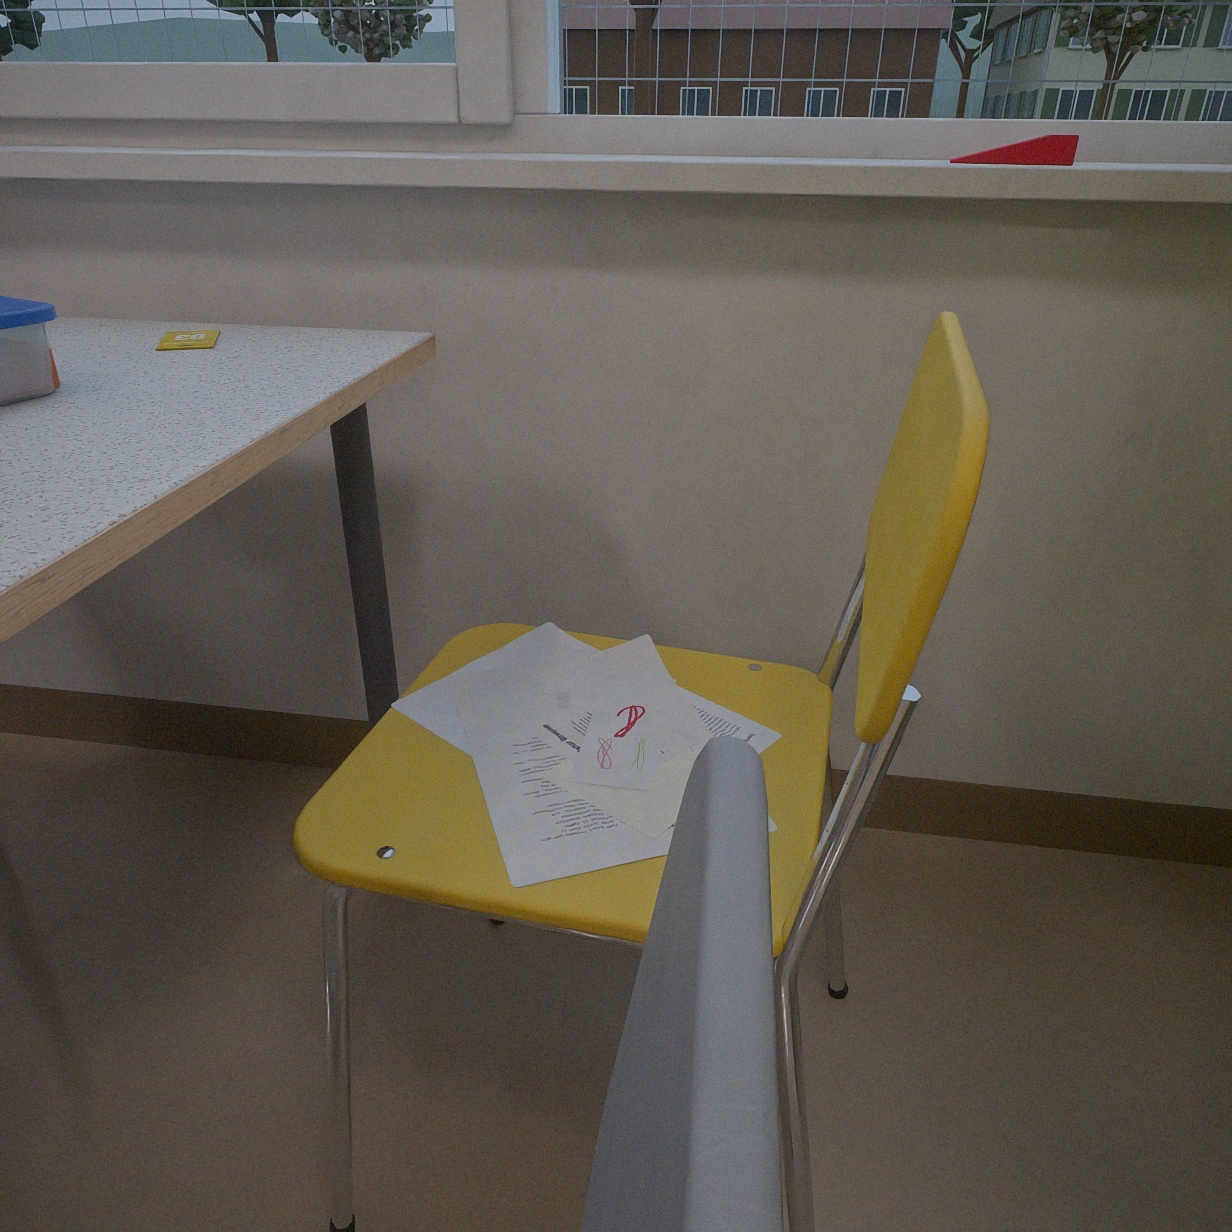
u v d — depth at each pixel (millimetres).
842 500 1193
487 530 1293
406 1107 1006
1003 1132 988
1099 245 1017
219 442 664
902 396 1123
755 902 171
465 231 1115
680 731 831
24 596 469
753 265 1082
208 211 1152
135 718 1550
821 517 1208
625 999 1134
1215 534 1139
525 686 894
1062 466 1131
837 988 1130
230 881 1303
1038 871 1337
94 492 572
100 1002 1122
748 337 1120
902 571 539
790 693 893
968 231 1031
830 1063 1059
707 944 162
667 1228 134
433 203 1106
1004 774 1341
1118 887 1311
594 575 1298
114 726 1566
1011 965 1186
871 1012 1121
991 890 1303
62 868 1322
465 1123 991
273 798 1463
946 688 1293
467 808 738
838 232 1052
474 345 1176
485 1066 1051
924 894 1295
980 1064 1060
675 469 1210
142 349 930
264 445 687
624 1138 223
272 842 1374
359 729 1486
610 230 1089
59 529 520
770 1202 124
